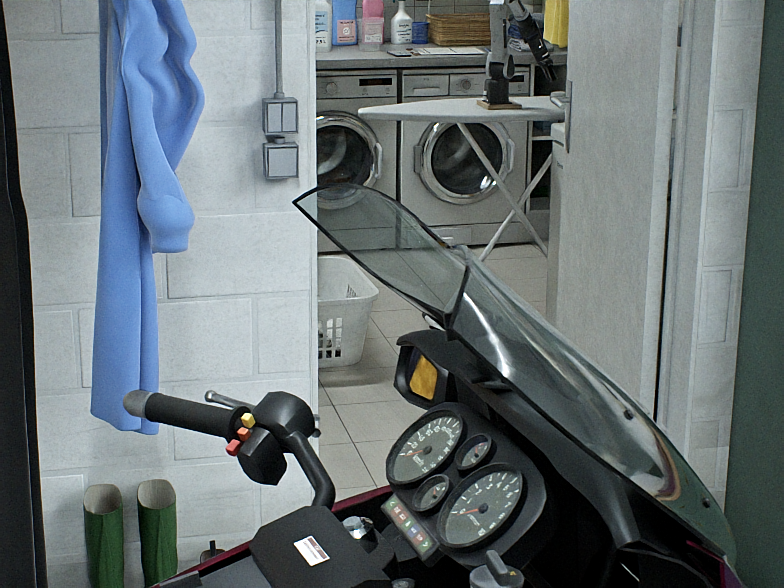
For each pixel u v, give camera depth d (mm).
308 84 3229
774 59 3392
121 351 2805
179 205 2666
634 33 3819
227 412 1623
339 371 5213
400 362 1848
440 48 6777
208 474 3442
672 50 3606
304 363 3418
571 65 4490
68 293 3240
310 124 3256
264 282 3337
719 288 3613
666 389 3793
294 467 3487
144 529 3287
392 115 5274
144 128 2614
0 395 2866
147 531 3282
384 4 7037
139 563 3466
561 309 4713
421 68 6591
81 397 3316
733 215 3564
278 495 3499
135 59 2592
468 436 1422
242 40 3169
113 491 3346
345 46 6854
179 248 2693
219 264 3300
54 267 3216
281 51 3173
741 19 3424
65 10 3065
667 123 3659
